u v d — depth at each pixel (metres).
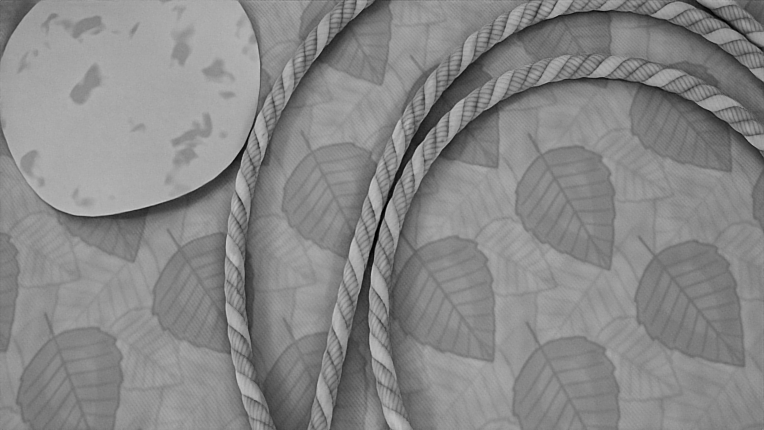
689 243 0.520
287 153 0.545
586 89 0.552
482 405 0.494
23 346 0.512
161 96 0.555
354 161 0.542
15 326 0.516
